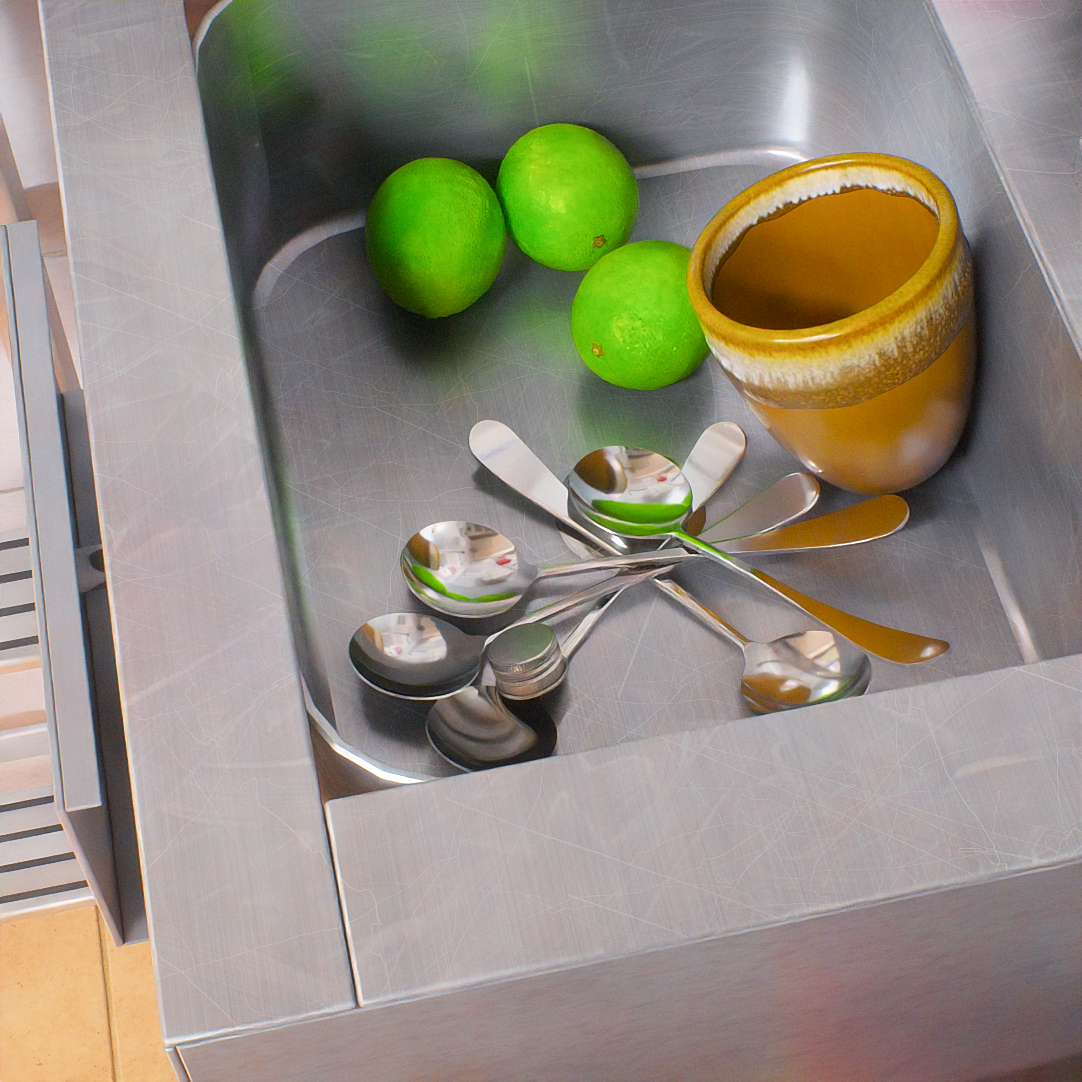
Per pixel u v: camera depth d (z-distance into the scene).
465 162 0.881
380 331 0.860
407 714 0.764
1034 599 0.766
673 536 0.785
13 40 0.963
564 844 0.585
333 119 0.847
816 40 0.850
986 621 0.780
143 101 0.742
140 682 0.616
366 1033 0.577
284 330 0.861
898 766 0.596
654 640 0.779
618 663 0.774
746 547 0.779
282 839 0.588
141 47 0.756
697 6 0.838
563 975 0.573
